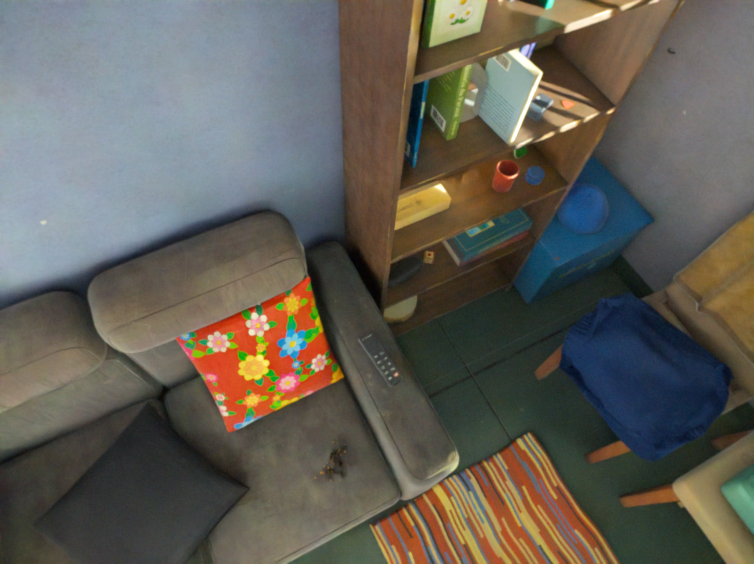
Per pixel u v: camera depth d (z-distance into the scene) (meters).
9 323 1.172
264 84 1.089
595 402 1.630
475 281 2.152
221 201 1.331
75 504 1.332
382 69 0.934
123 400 1.551
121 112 0.989
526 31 0.932
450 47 0.908
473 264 1.799
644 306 1.639
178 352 1.456
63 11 0.799
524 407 1.993
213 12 0.910
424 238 1.470
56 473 1.454
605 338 1.589
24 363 1.143
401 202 1.474
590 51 1.299
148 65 0.936
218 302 1.265
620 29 1.194
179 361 1.503
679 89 1.666
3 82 0.845
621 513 1.811
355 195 1.437
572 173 1.541
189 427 1.524
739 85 1.489
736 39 1.447
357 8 0.930
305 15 0.999
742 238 1.463
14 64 0.830
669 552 1.753
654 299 1.729
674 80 1.669
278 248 1.283
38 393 1.224
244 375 1.394
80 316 1.220
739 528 1.384
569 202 1.891
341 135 1.334
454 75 1.080
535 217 1.809
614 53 1.235
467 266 1.795
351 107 1.174
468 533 1.771
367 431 1.530
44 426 1.443
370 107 1.064
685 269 1.653
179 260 1.259
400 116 0.943
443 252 1.823
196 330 1.331
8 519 1.396
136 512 1.312
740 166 1.580
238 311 1.355
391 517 1.788
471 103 1.288
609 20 1.211
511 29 0.934
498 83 1.148
